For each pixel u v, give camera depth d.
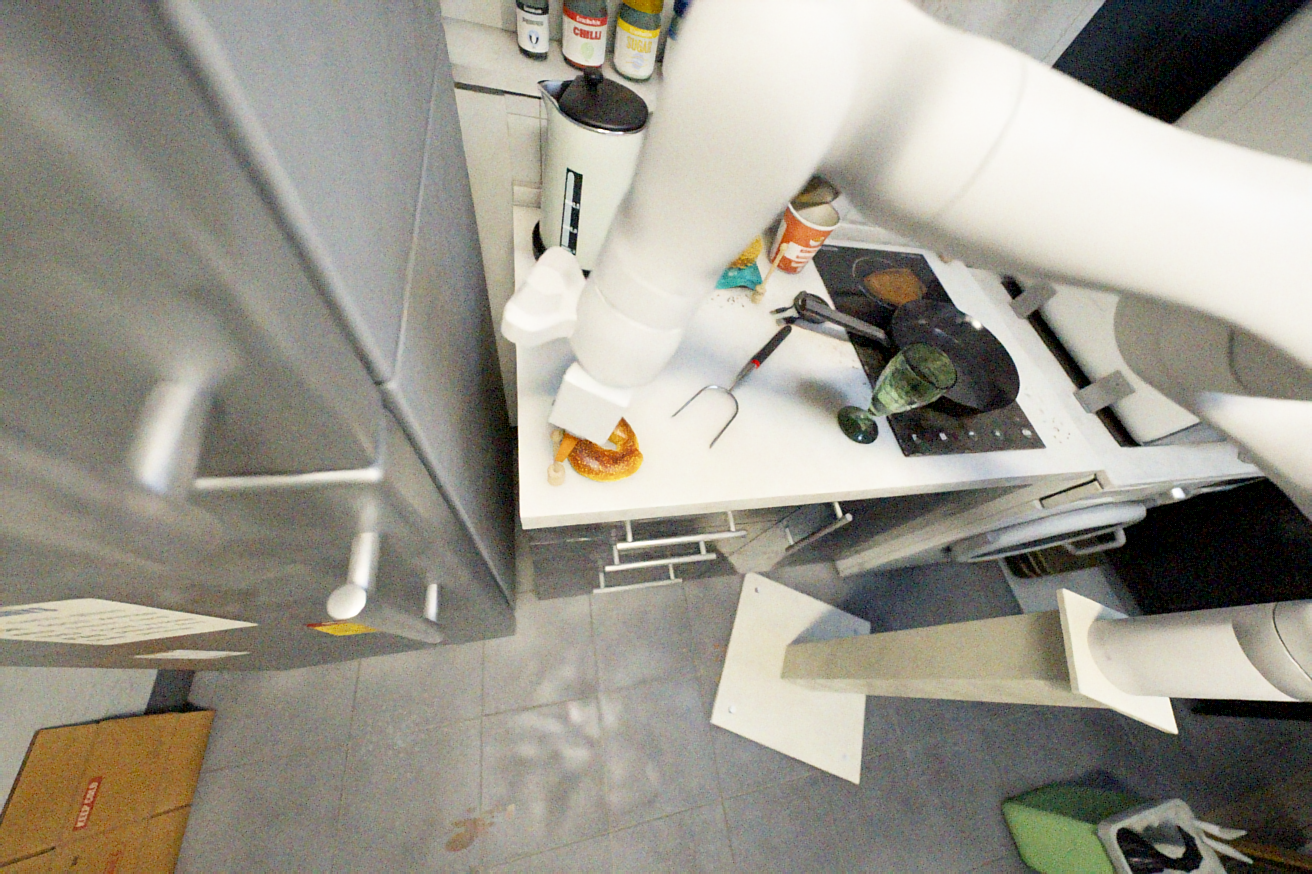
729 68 0.140
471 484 0.535
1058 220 0.176
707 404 0.606
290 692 1.026
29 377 0.138
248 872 0.880
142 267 0.113
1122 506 0.953
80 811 0.727
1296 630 0.407
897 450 0.645
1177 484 0.836
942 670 0.755
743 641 1.302
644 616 1.285
